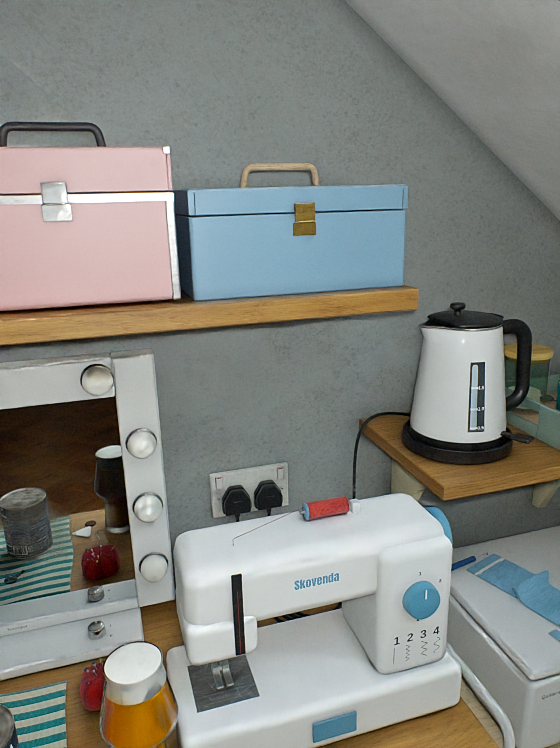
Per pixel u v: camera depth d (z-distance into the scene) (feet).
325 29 3.081
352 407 3.736
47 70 2.762
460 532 4.284
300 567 2.351
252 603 2.324
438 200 3.531
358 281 2.715
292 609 2.398
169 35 2.874
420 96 3.328
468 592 3.407
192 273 2.493
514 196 3.677
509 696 3.013
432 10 2.712
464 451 3.079
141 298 2.459
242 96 3.048
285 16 3.006
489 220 3.670
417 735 2.587
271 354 3.477
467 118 3.383
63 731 2.636
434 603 2.474
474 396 3.047
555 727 2.978
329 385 3.646
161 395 3.345
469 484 2.915
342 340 3.590
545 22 2.353
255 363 3.462
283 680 2.579
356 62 3.173
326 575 2.395
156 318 2.404
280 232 2.545
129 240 2.382
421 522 2.546
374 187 2.618
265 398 3.541
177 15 2.861
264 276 2.576
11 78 2.728
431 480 2.979
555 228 3.830
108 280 2.401
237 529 2.521
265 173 3.187
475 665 3.286
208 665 2.669
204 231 2.449
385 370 3.736
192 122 3.010
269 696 2.499
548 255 3.869
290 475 3.734
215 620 2.294
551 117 2.889
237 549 2.378
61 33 2.740
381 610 2.495
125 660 2.226
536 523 4.486
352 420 3.762
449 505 4.186
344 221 2.618
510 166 3.579
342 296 2.622
